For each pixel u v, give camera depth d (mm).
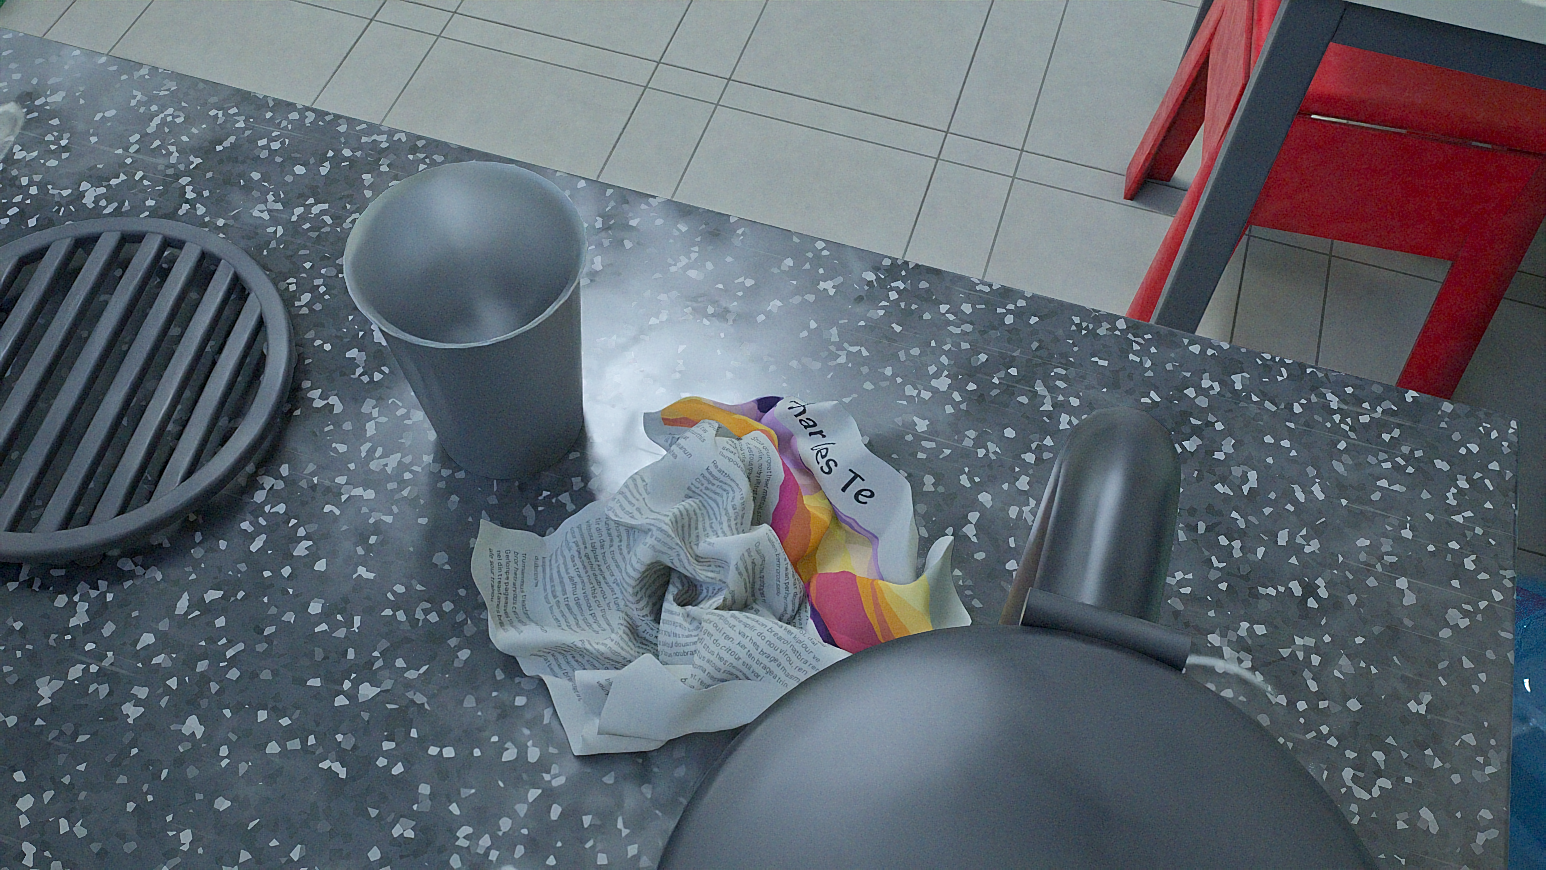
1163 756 216
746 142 1764
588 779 437
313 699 449
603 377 521
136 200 563
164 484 474
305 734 443
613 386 519
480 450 476
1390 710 456
